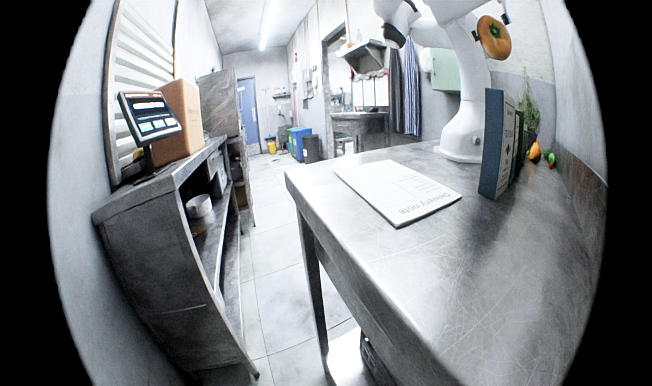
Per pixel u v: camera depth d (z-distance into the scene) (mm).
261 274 1347
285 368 735
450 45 428
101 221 212
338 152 4744
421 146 555
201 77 1323
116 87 288
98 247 200
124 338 202
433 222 194
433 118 1378
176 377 413
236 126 1629
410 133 1603
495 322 72
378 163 397
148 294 359
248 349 808
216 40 3191
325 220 225
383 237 184
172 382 364
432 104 1351
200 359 504
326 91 3274
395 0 395
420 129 1546
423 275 132
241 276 1321
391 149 528
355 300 285
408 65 1396
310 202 271
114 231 262
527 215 153
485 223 170
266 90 5188
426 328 93
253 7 2470
